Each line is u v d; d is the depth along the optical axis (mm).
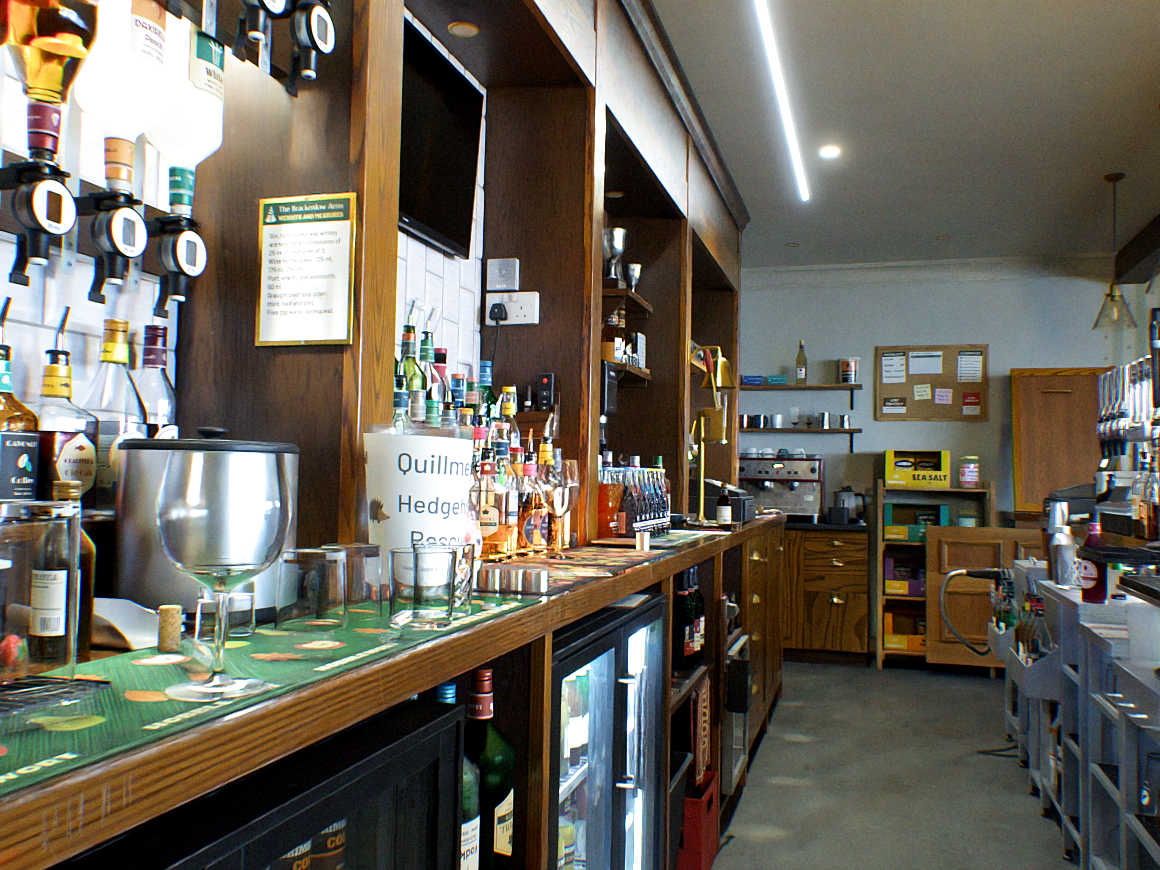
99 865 687
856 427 6755
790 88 3733
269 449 1178
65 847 573
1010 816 3542
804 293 6902
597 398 2672
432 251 2406
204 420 1508
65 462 1200
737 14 3149
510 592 1519
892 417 6679
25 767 591
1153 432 2329
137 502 1135
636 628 2048
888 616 6281
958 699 5438
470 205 2495
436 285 2429
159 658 935
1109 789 2608
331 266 1448
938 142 4295
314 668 906
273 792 848
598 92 2665
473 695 1406
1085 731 2888
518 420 2611
